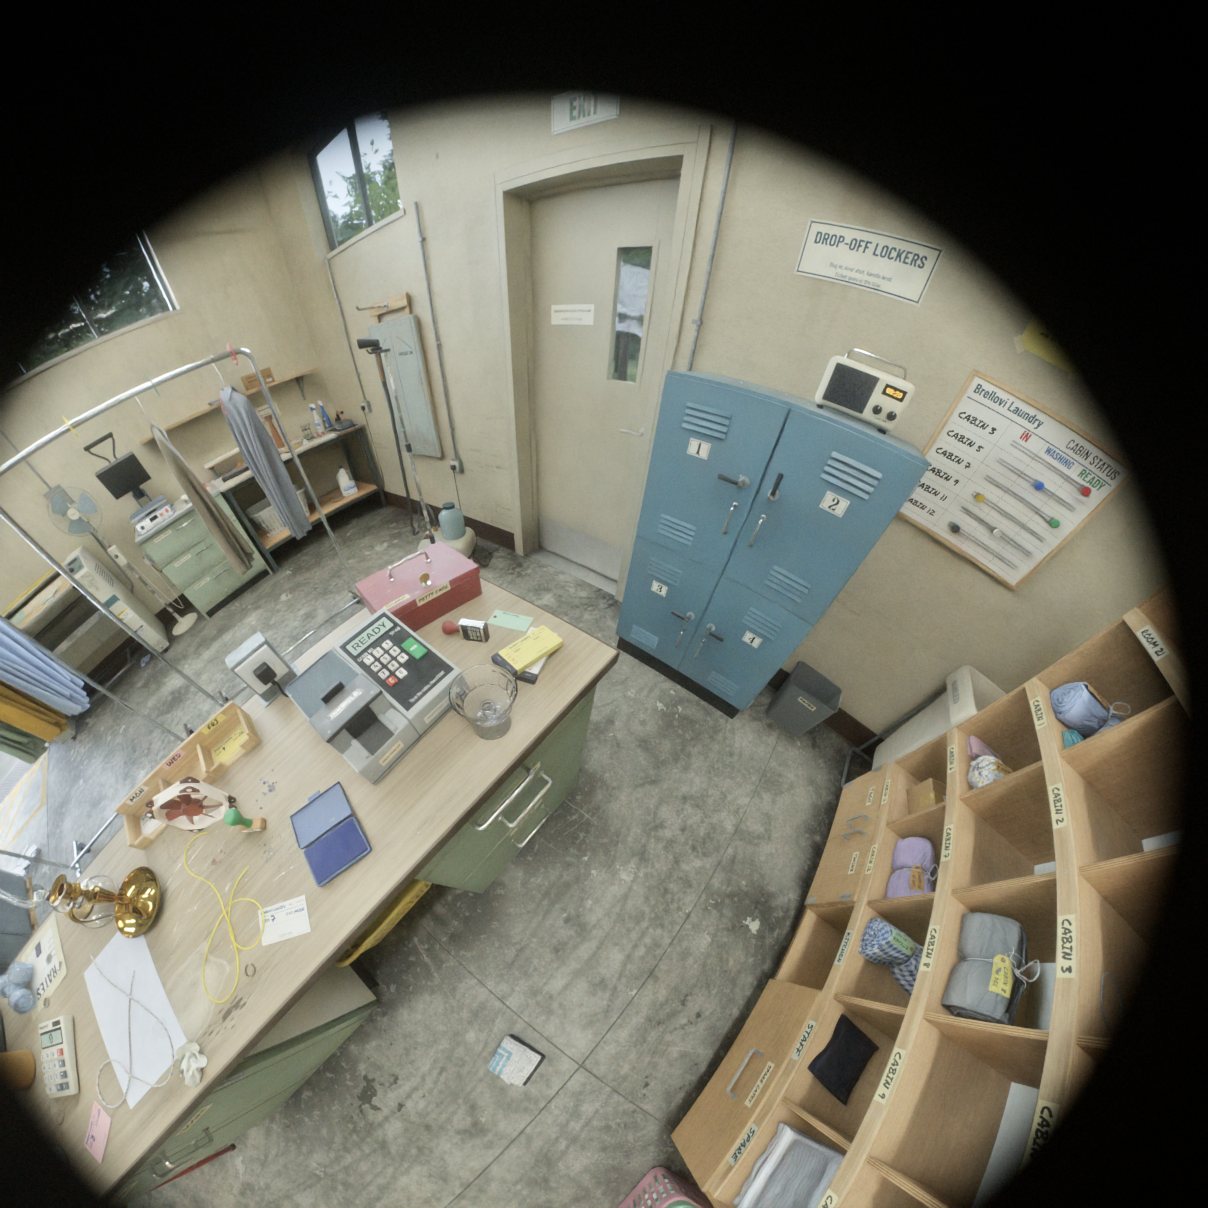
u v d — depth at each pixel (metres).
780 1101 0.580
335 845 0.477
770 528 0.888
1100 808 0.331
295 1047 0.553
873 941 0.729
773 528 0.881
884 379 0.491
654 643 1.631
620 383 1.208
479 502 2.254
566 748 0.904
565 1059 0.966
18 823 1.249
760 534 0.925
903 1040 0.428
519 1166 0.759
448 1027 1.020
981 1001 0.359
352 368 1.815
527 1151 0.789
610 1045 0.988
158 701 1.802
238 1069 0.393
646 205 0.562
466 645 0.695
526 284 0.979
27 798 1.358
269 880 0.453
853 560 0.769
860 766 1.523
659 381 1.012
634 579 1.428
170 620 2.260
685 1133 0.711
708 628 1.316
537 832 1.405
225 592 2.219
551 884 1.299
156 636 1.927
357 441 2.515
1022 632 0.684
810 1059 0.626
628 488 1.641
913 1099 0.348
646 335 0.975
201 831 0.486
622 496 1.702
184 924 0.401
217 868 0.455
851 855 1.028
